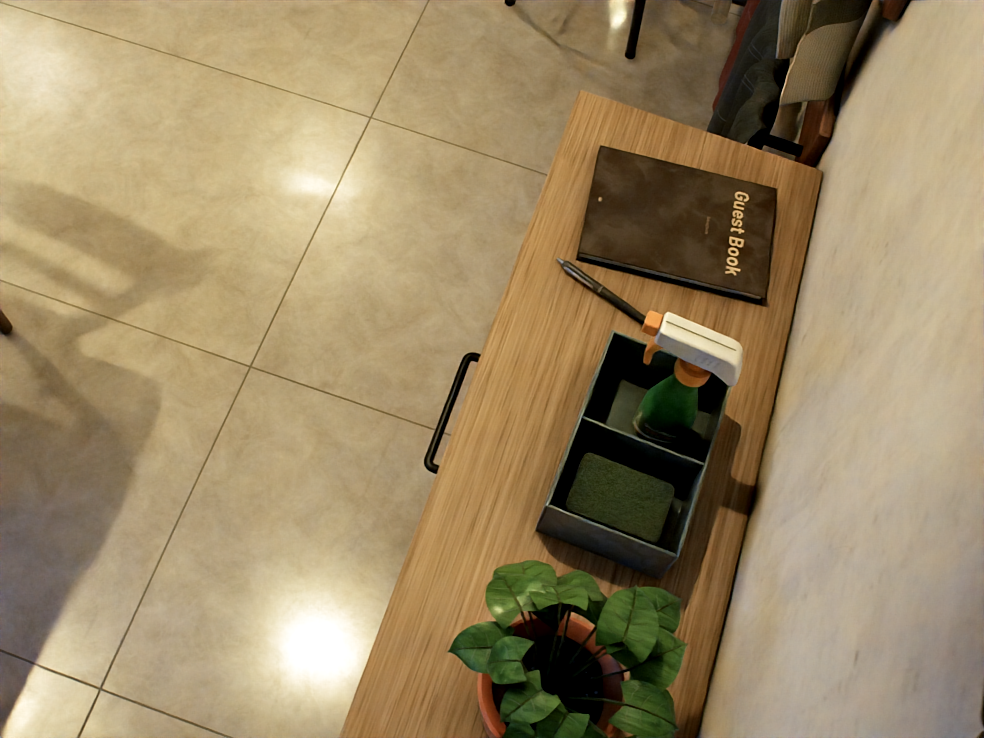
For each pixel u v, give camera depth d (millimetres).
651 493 1082
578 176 1285
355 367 2012
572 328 1195
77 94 2209
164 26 2310
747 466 1146
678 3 2506
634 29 2346
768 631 909
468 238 2160
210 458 1905
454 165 2233
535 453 1126
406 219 2164
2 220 2062
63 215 2082
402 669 1016
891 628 644
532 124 2302
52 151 2142
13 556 1790
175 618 1778
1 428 1884
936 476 654
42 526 1818
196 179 2150
